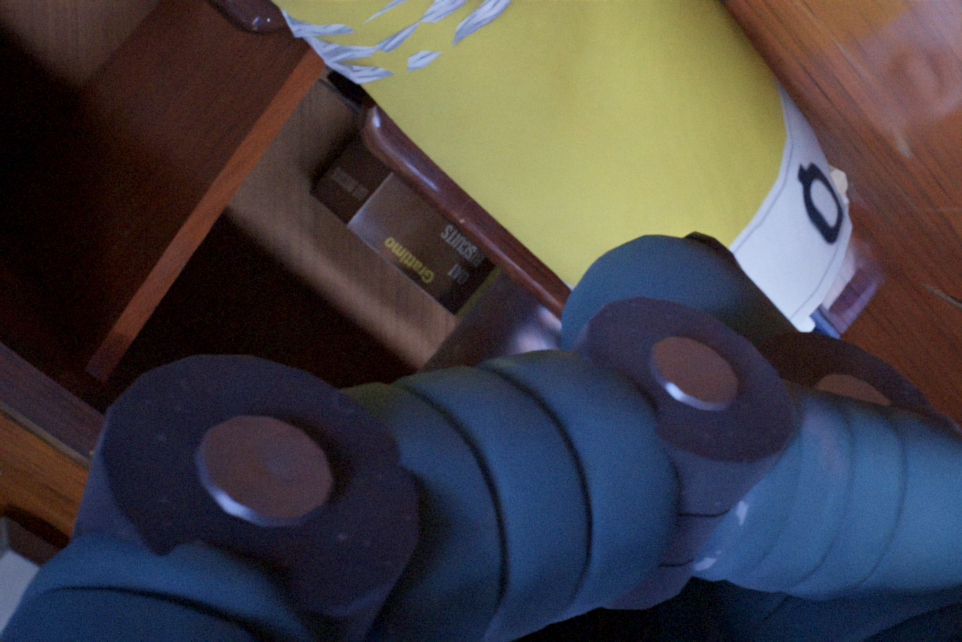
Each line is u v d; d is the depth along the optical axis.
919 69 0.168
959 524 0.098
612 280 0.126
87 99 0.705
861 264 0.273
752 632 0.106
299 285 0.820
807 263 0.198
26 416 0.436
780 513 0.093
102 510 0.065
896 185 0.213
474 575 0.076
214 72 0.612
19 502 0.455
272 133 0.552
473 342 0.688
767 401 0.096
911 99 0.178
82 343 0.521
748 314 0.122
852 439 0.097
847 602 0.100
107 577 0.062
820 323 0.347
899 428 0.101
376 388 0.083
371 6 0.158
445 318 0.871
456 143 0.175
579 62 0.168
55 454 0.456
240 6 0.516
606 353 0.092
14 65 0.706
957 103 0.168
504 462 0.079
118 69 0.703
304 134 0.791
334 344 0.843
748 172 0.187
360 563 0.068
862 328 0.325
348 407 0.077
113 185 0.604
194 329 0.800
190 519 0.066
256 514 0.067
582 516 0.082
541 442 0.082
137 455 0.067
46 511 0.461
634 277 0.125
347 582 0.067
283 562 0.066
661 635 0.106
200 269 0.790
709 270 0.125
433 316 0.867
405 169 0.568
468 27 0.161
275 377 0.076
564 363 0.090
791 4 0.180
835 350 0.122
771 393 0.096
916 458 0.098
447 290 0.773
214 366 0.075
